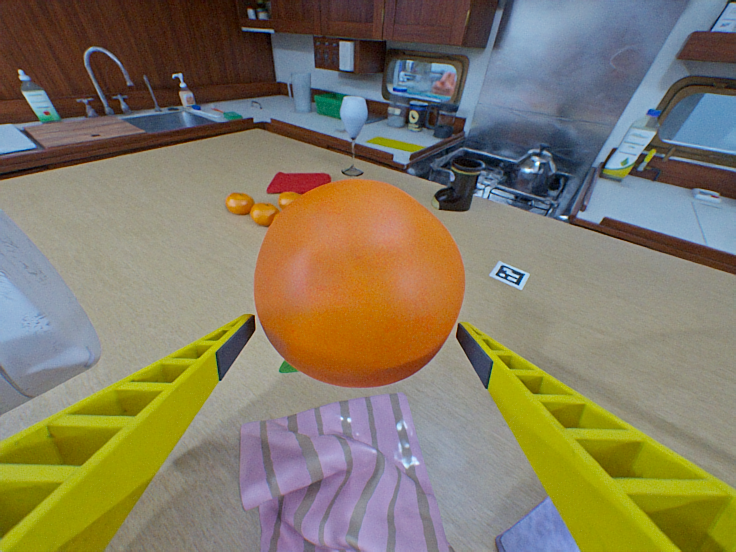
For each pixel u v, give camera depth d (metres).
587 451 0.063
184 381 0.075
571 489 0.058
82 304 0.473
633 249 0.701
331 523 0.235
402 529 0.231
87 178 0.843
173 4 1.538
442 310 0.101
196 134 1.316
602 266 0.638
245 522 0.276
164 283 0.522
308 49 1.863
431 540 0.229
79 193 0.769
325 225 0.094
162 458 0.067
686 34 0.934
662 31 0.958
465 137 1.516
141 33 1.491
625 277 0.611
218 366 0.092
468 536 0.276
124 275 0.532
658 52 0.985
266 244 0.110
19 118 1.272
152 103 1.614
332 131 1.464
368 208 0.097
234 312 0.478
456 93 1.428
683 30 0.934
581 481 0.056
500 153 1.444
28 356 0.161
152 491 0.290
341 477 0.270
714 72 0.936
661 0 0.929
